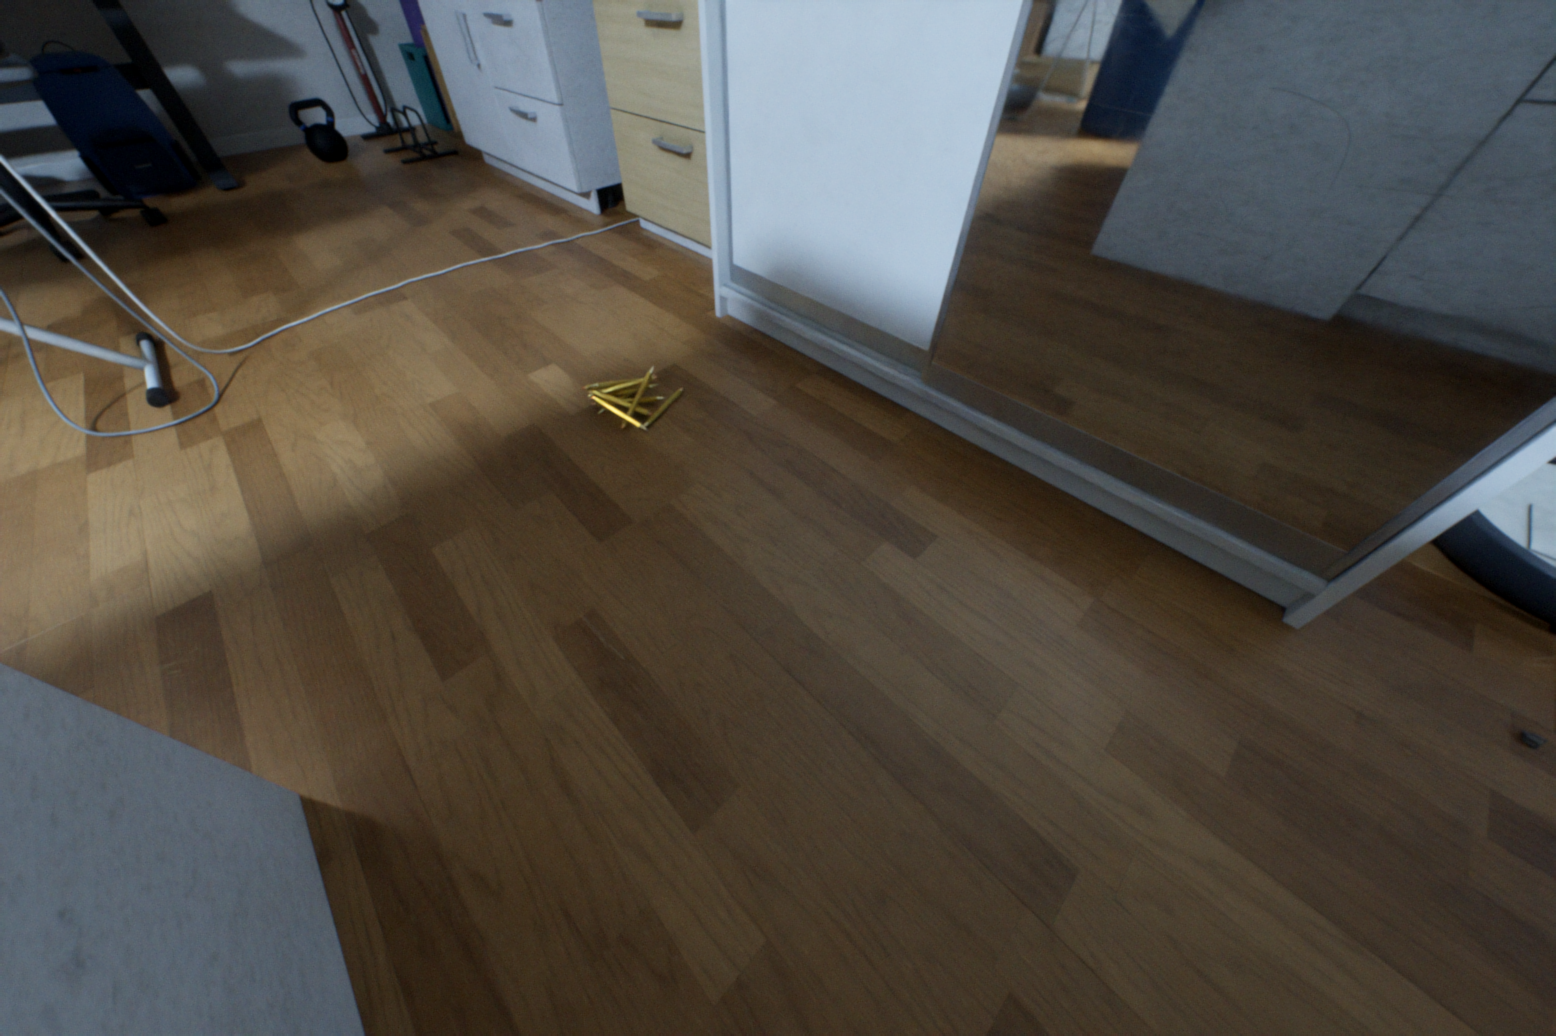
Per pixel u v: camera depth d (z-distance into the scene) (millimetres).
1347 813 543
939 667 659
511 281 1466
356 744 604
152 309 1375
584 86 1598
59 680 662
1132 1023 439
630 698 637
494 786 571
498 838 537
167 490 900
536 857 525
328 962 451
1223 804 550
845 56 793
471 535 820
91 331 1296
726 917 491
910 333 952
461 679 656
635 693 641
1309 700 625
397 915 495
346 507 866
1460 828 532
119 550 809
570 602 733
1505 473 494
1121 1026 438
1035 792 560
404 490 892
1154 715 615
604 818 548
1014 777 571
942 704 627
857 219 917
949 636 689
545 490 888
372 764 588
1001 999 450
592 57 1572
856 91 807
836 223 953
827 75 829
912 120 767
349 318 1326
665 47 1222
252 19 2326
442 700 638
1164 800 553
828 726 611
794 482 894
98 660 681
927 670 657
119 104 1892
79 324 1323
